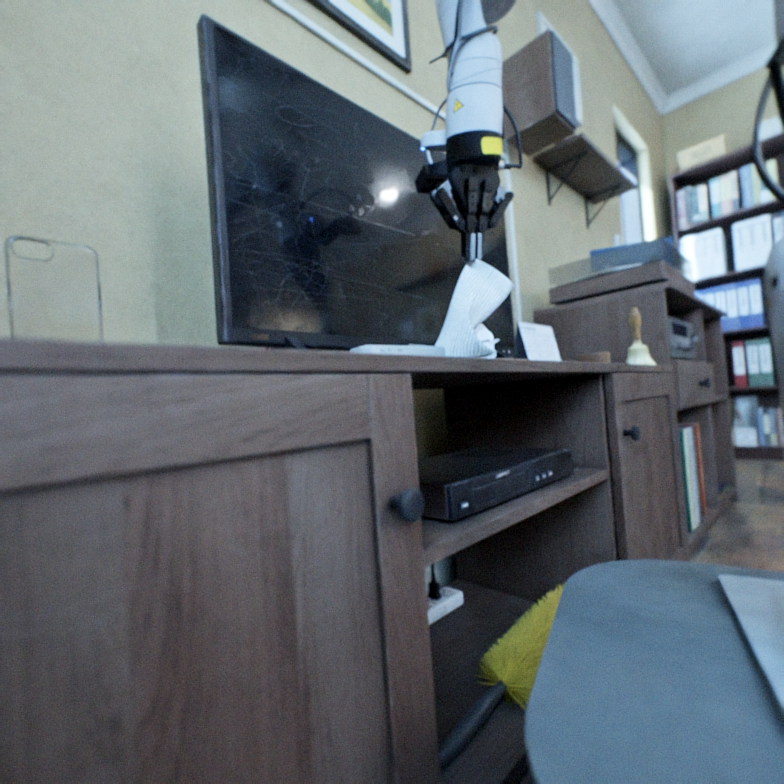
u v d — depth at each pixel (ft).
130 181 2.315
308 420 1.107
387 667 1.239
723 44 9.246
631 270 4.264
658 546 3.198
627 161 10.130
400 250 2.580
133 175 2.328
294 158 2.091
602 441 2.731
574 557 2.885
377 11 3.724
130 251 2.291
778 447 8.753
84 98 2.199
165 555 0.871
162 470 0.878
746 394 9.849
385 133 2.558
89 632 0.777
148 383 0.851
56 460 0.742
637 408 3.073
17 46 2.032
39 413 0.731
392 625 1.260
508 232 5.145
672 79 10.131
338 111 2.310
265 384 1.029
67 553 0.762
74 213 2.131
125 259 2.271
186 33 2.589
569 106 4.690
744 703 1.016
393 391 1.329
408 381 1.379
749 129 9.759
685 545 3.651
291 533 1.075
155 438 0.853
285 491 1.072
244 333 1.851
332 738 1.117
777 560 4.060
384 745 1.237
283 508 1.064
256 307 1.897
